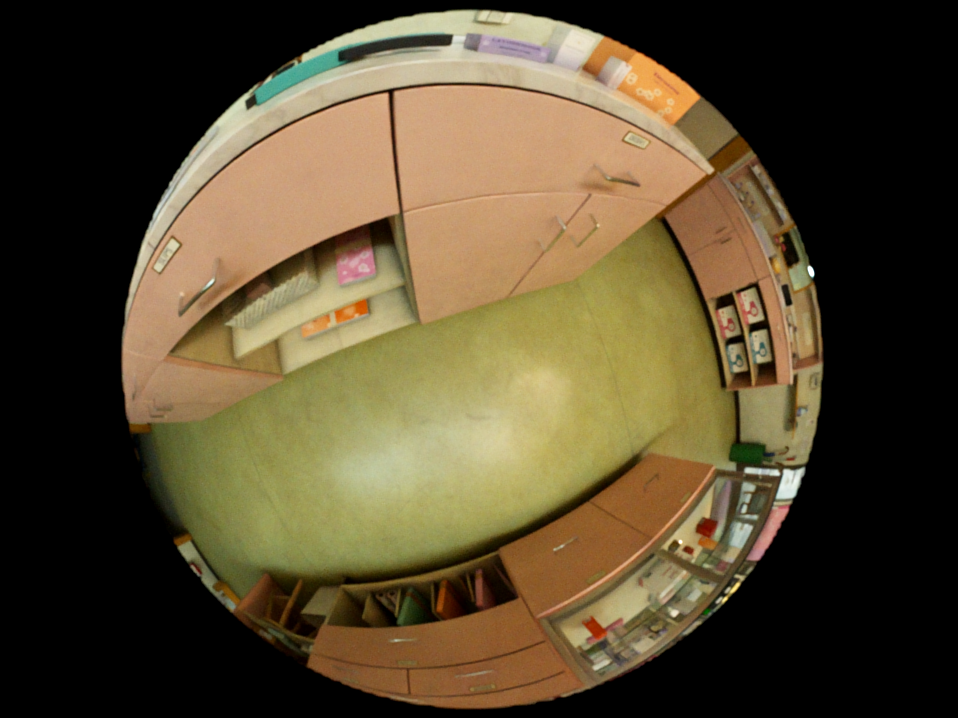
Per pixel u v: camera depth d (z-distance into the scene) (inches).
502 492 35.74
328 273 21.03
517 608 16.80
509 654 9.43
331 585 26.79
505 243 18.60
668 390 44.31
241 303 18.71
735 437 51.02
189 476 21.93
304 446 31.52
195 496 21.21
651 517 21.84
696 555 18.63
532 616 15.14
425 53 2.88
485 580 27.64
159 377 6.83
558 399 39.24
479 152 8.16
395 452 34.09
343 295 21.04
